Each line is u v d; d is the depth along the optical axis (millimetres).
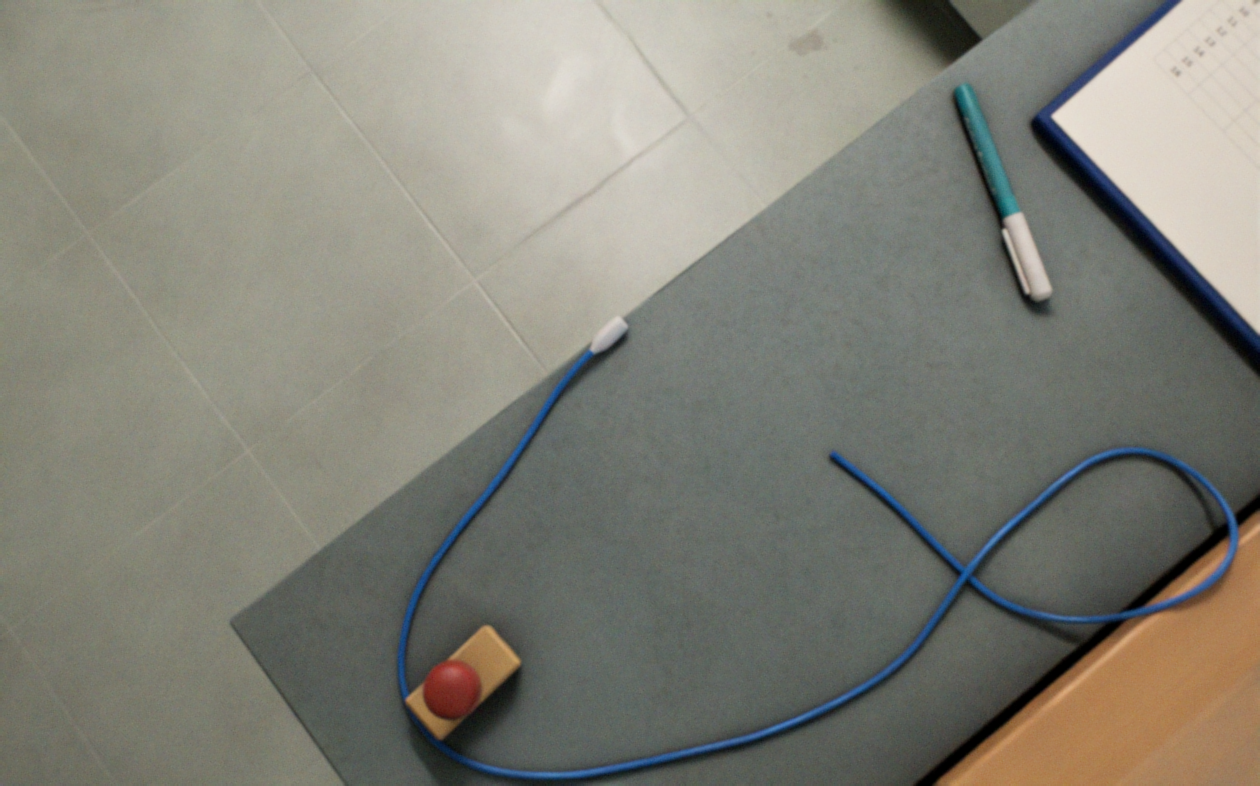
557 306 1710
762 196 1736
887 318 716
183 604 1645
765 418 707
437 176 1737
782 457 704
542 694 683
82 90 1754
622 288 1714
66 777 1610
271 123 1748
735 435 706
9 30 1767
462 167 1740
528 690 683
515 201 1733
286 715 1624
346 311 1707
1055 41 743
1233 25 731
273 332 1702
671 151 1745
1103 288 720
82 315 1704
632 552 695
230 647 1637
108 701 1625
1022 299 719
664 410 708
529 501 699
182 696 1627
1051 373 712
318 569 693
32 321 1703
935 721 682
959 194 728
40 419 1682
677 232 1727
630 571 693
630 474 702
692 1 1780
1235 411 709
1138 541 698
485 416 1686
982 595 692
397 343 1701
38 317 1704
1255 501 771
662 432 706
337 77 1759
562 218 1729
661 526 697
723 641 688
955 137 734
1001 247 723
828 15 1777
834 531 697
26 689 1627
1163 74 726
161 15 1772
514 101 1755
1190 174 717
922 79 1763
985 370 712
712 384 710
